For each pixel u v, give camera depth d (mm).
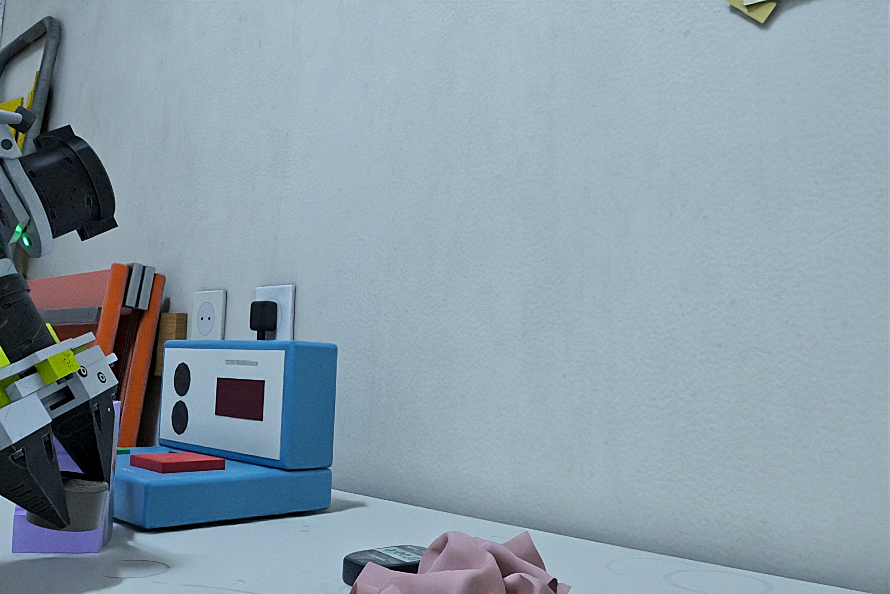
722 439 662
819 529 602
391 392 939
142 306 1263
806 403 618
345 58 1058
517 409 811
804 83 642
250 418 821
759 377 646
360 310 990
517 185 838
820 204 625
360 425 971
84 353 551
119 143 1516
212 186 1262
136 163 1456
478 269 864
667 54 730
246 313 1162
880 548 572
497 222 852
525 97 841
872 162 601
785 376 631
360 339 985
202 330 1224
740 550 642
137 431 1255
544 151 818
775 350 639
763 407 641
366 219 998
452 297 886
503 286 838
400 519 796
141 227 1418
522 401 808
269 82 1178
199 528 712
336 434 1000
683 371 692
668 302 708
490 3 888
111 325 1228
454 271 888
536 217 817
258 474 756
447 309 890
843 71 621
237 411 839
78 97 1681
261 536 691
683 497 681
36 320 504
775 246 647
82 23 1709
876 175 598
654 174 729
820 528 602
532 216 821
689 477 679
